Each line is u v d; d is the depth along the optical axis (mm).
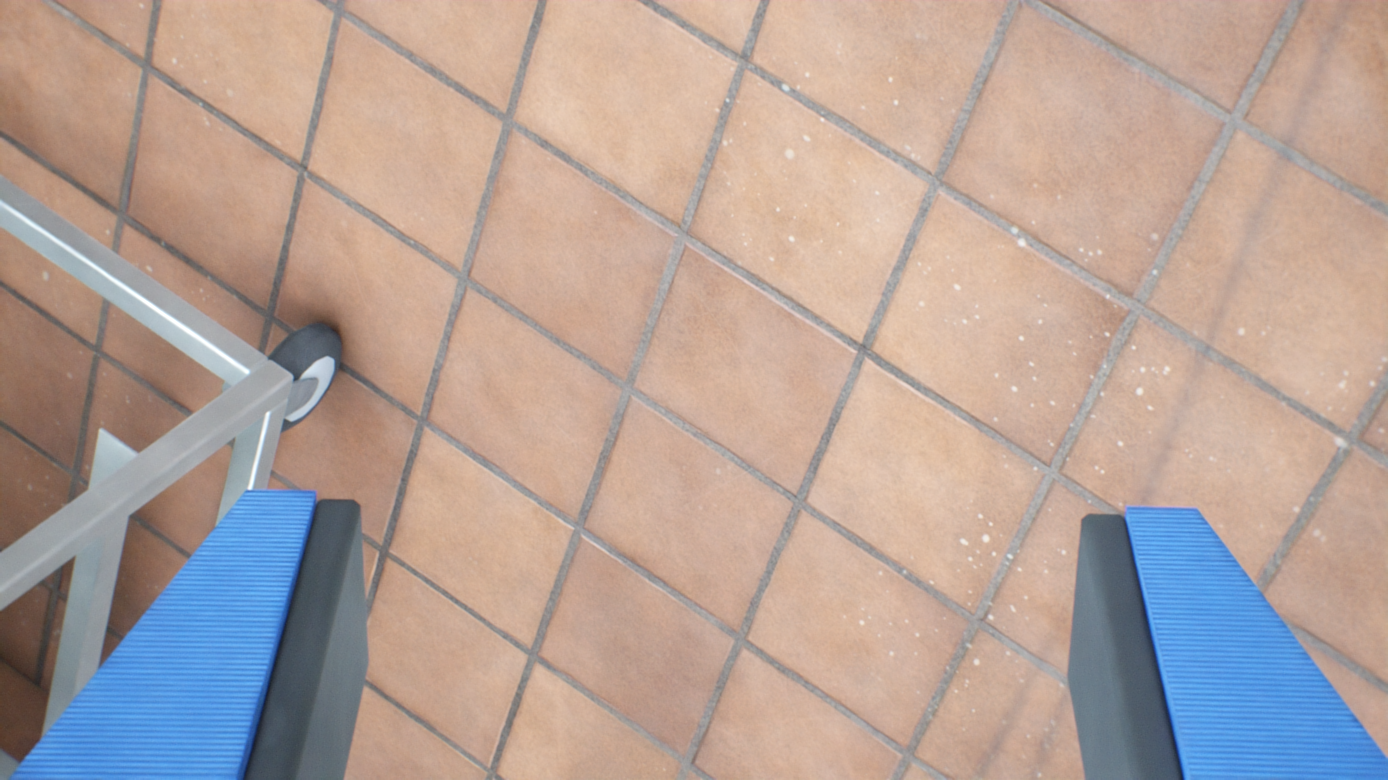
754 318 2015
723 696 2227
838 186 1915
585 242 2069
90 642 2151
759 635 2171
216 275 2311
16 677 2742
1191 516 124
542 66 2008
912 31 1821
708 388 2073
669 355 2078
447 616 2364
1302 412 1802
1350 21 1653
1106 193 1801
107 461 2053
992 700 2071
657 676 2258
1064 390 1896
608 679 2292
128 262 2167
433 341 2209
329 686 116
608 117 1997
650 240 2033
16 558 1928
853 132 1886
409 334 2220
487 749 2421
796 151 1920
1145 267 1812
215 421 2071
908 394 1971
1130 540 123
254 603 117
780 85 1900
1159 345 1836
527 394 2181
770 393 2042
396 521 2340
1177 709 111
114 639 2641
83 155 2327
